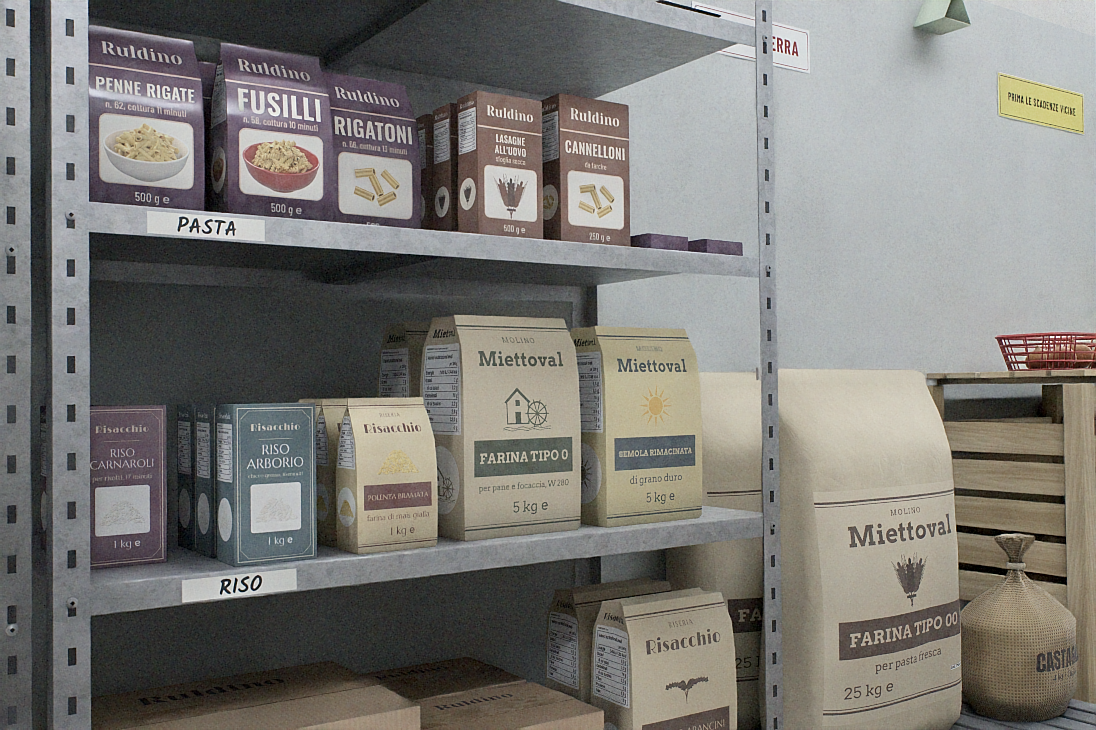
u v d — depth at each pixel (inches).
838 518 70.96
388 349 63.98
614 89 80.22
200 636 67.14
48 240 44.69
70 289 44.43
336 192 55.96
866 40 103.59
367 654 73.36
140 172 47.63
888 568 72.59
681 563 81.00
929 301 108.06
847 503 71.43
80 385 44.56
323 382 72.03
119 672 64.43
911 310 106.45
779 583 66.89
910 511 74.54
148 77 48.16
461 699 63.86
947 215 110.00
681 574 81.08
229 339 68.57
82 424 44.57
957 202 110.97
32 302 62.23
